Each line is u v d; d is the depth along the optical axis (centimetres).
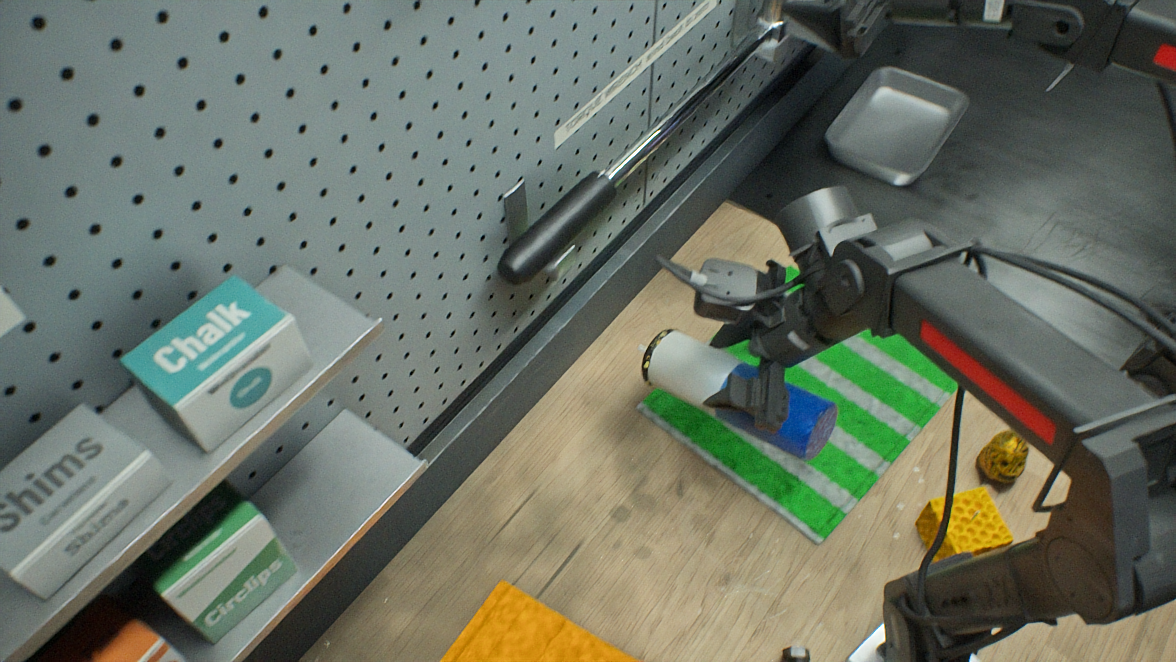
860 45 81.6
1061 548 53.0
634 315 111.4
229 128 48.6
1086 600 52.3
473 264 76.1
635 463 99.5
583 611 90.1
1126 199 121.5
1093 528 49.9
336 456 68.6
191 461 49.2
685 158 102.1
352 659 87.7
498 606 88.8
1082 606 52.8
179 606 55.1
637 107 86.2
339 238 60.4
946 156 126.7
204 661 59.9
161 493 48.1
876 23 82.4
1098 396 51.7
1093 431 50.1
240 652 59.4
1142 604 50.2
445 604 90.7
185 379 46.8
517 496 97.4
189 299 52.3
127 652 55.3
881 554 93.0
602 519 95.8
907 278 63.1
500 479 98.6
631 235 107.4
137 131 44.2
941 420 102.1
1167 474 51.7
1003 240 117.6
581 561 93.1
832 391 104.1
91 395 50.0
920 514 93.2
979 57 139.2
